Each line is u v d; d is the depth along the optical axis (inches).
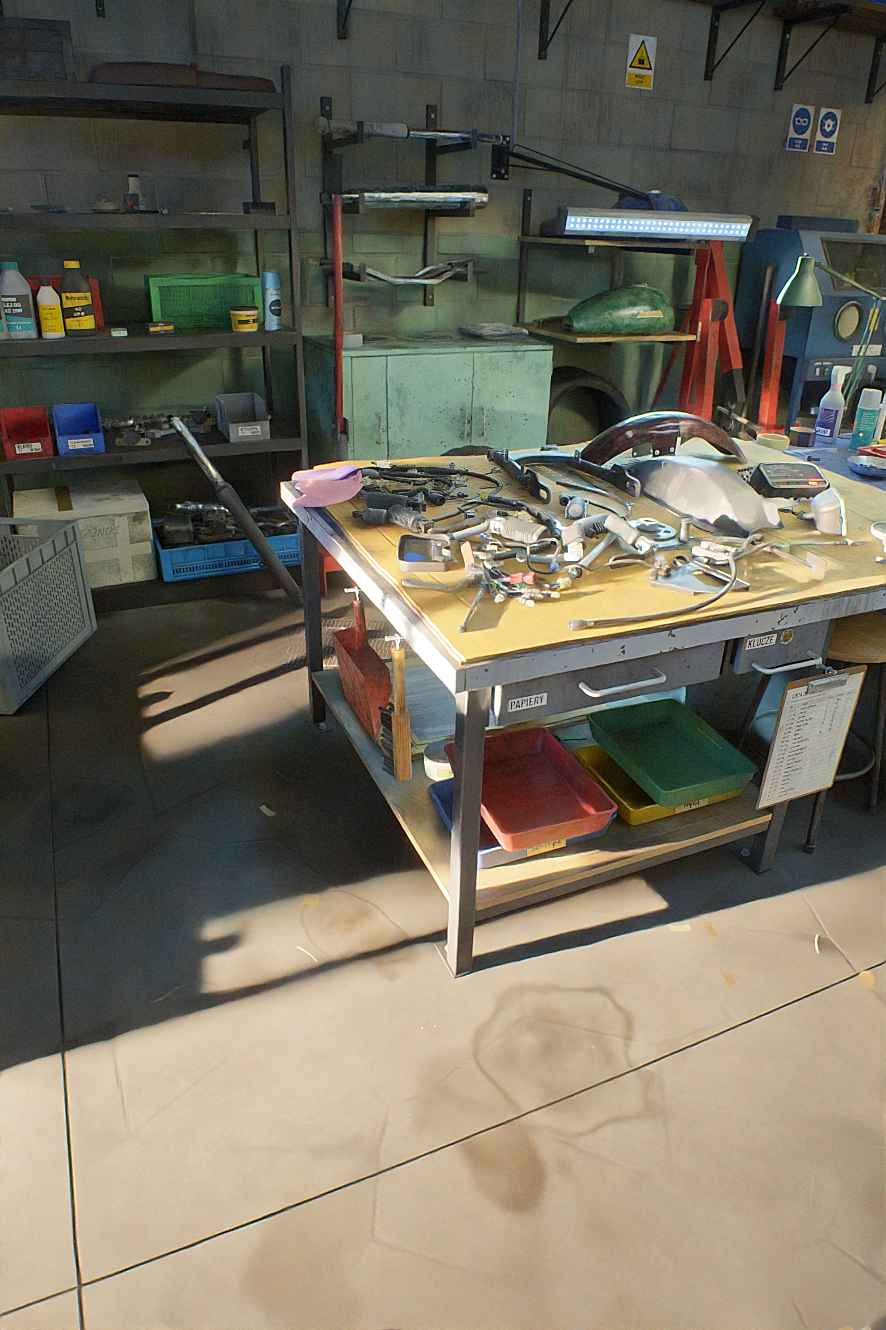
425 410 133.22
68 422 120.25
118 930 69.39
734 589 61.61
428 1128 54.72
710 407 153.91
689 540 70.09
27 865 75.99
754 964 67.74
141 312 133.51
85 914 70.87
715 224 131.68
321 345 130.99
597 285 163.12
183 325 121.04
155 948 67.81
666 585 62.17
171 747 93.70
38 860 76.64
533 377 138.22
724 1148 53.77
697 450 101.92
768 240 163.82
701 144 158.75
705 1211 50.13
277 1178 51.46
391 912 72.17
